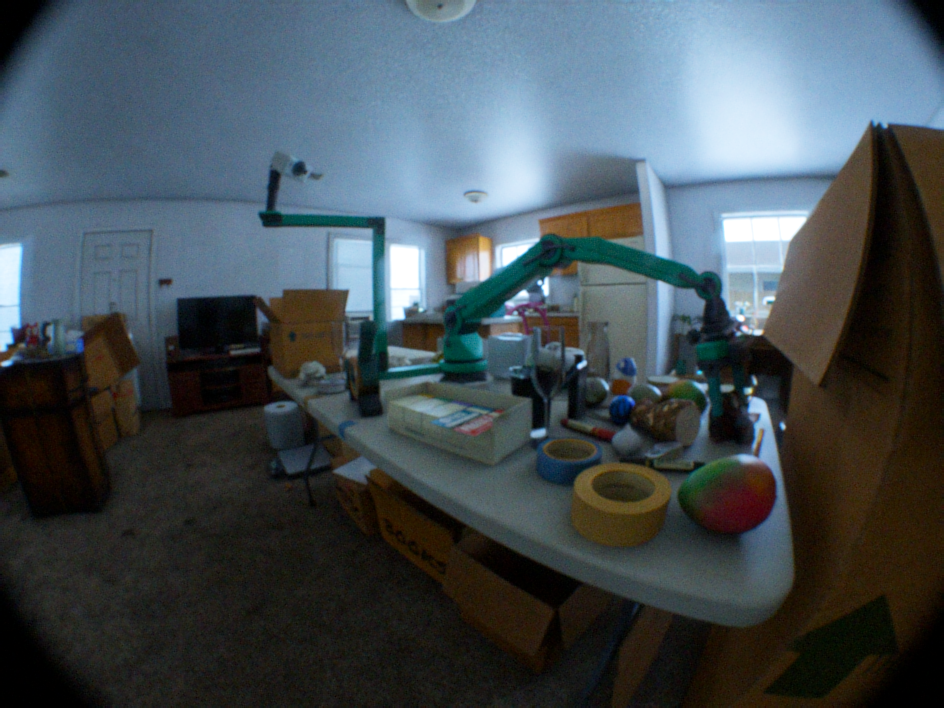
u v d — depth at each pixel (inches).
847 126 38.57
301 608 27.99
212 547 34.12
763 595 5.54
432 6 35.14
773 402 93.56
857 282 5.51
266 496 54.07
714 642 16.06
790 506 13.75
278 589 30.21
